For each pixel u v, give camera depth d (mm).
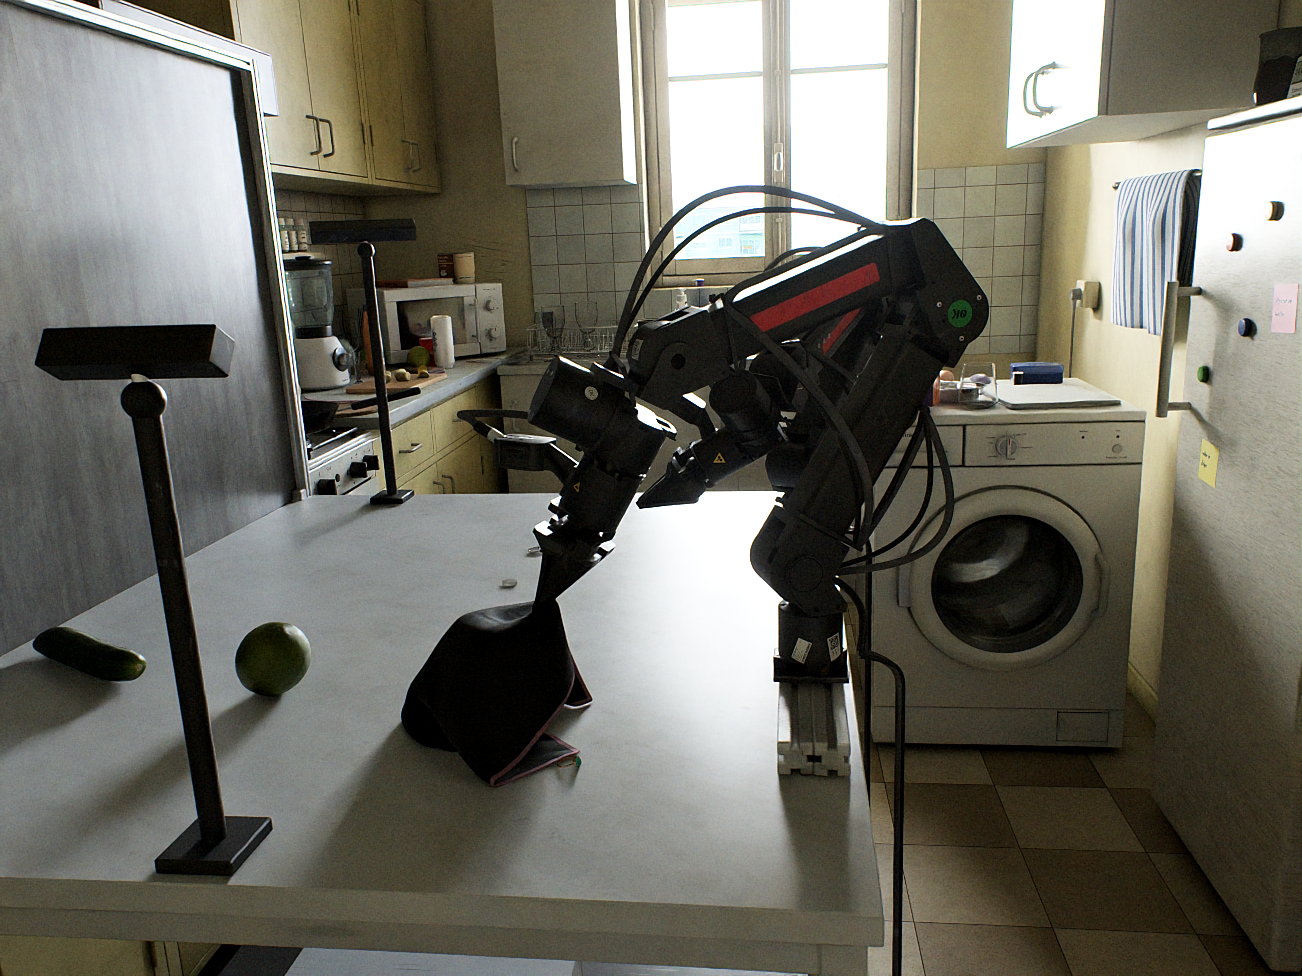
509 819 795
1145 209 2451
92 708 1026
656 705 977
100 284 1344
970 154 3654
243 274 1690
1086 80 2118
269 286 1772
